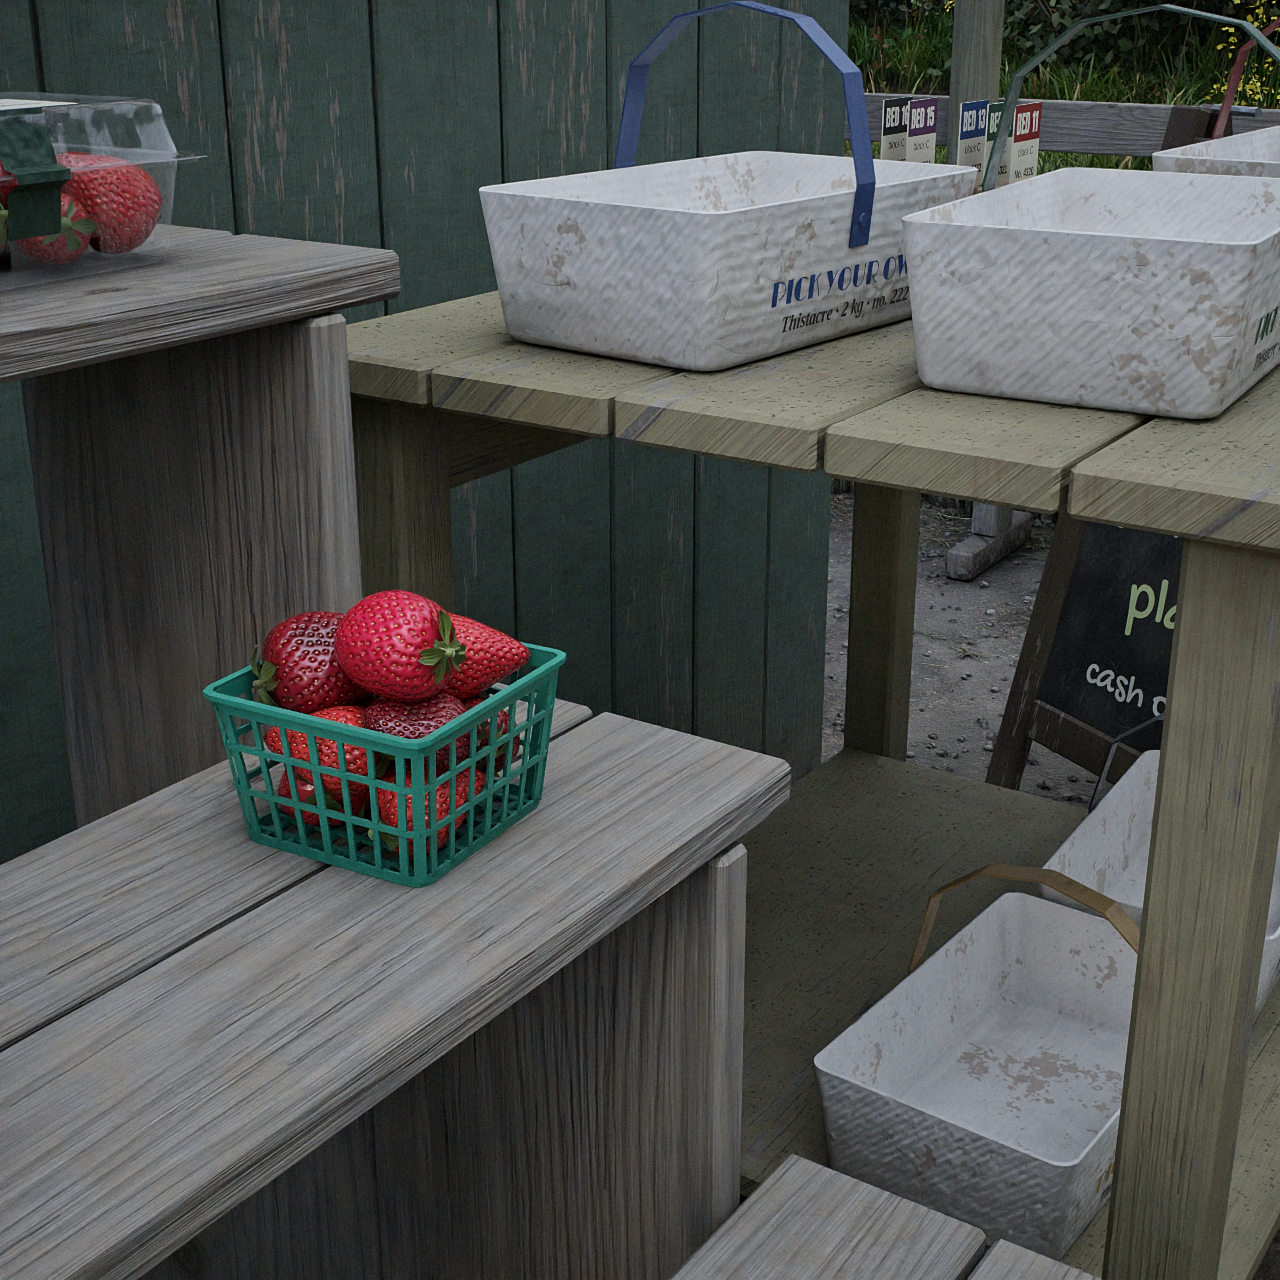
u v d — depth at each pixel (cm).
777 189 116.9
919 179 102.2
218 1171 51.2
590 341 96.9
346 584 81.9
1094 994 124.1
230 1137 52.2
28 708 111.0
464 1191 88.8
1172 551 185.7
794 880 145.7
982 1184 101.8
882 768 165.9
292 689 67.5
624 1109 80.6
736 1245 77.5
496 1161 86.7
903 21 1143.2
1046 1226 100.2
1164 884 82.8
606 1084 80.7
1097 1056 121.8
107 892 66.0
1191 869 81.8
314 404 78.3
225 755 89.2
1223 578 76.9
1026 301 84.7
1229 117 187.9
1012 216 99.8
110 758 94.7
